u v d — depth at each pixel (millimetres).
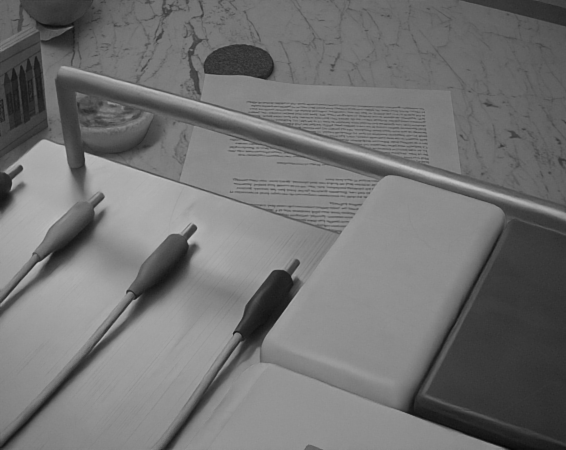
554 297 269
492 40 918
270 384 247
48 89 857
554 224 317
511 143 782
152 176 417
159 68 880
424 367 254
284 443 232
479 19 951
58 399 321
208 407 318
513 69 875
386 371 250
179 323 349
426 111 819
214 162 764
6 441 305
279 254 377
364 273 279
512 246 287
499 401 240
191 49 907
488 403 240
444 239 290
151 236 387
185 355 337
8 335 344
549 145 780
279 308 354
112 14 968
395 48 904
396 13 960
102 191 410
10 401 320
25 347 340
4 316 352
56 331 346
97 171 421
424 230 294
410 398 248
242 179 747
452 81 858
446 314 267
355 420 237
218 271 370
